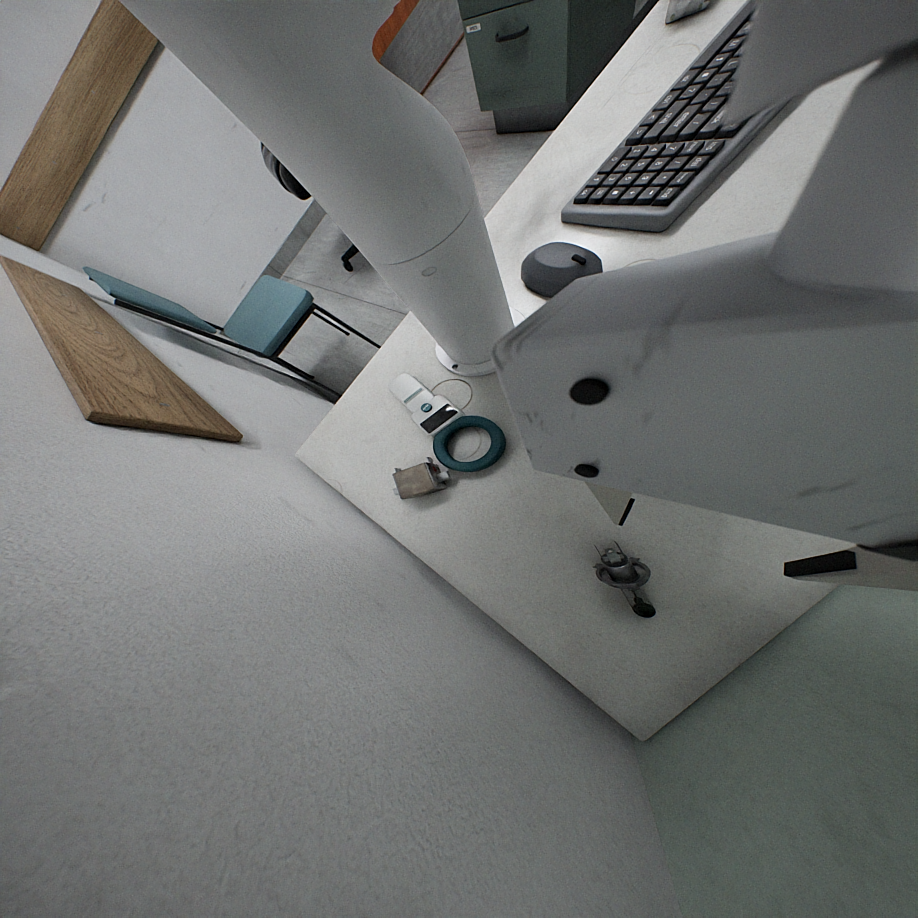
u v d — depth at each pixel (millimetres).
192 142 1317
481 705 176
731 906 116
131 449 247
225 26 78
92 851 75
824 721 137
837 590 179
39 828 74
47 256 1211
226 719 112
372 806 109
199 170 1385
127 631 124
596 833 139
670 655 202
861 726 127
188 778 94
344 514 328
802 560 92
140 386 353
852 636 155
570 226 299
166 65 1151
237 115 105
